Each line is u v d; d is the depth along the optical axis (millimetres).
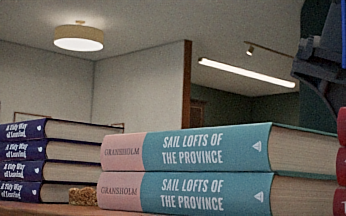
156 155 583
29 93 8319
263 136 486
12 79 8148
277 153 495
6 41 8127
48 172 791
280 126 497
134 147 611
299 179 513
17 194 822
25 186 809
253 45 7757
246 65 9051
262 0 6020
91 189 755
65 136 817
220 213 514
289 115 11124
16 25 7331
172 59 7789
